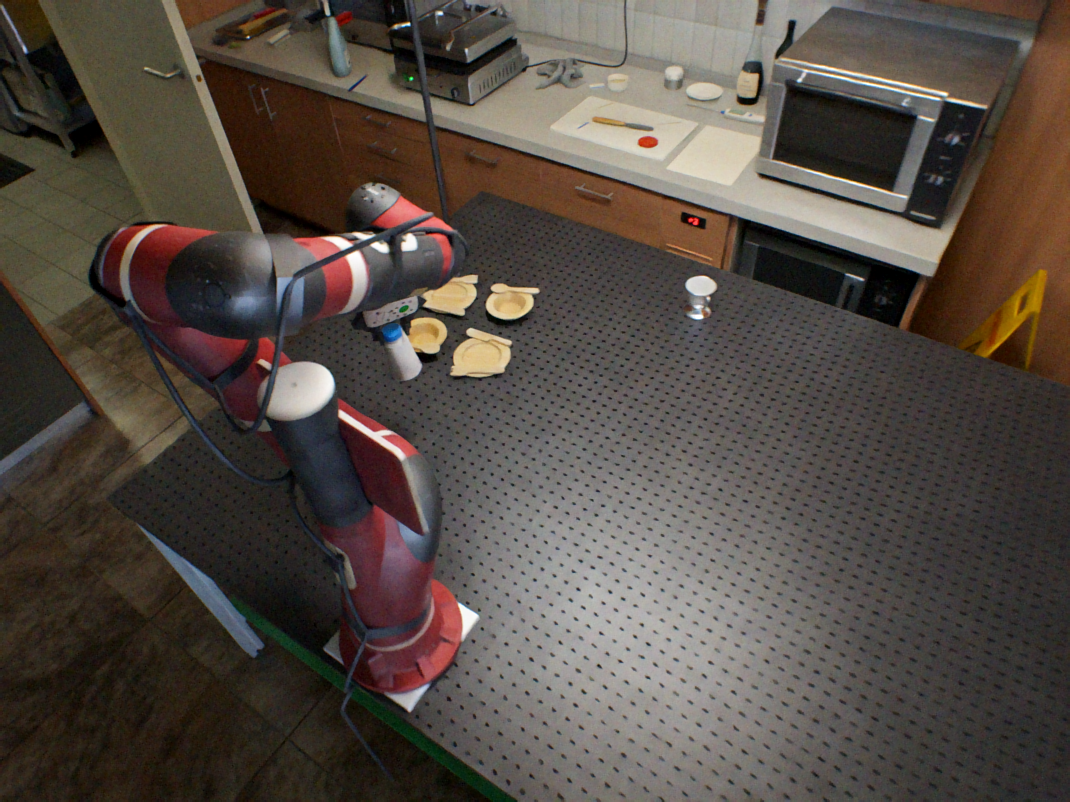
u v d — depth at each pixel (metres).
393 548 0.979
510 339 1.710
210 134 2.417
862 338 1.655
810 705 1.112
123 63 2.474
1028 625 1.177
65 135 3.979
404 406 1.582
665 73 2.399
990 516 1.323
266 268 0.677
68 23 2.535
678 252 2.208
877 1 2.009
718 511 1.360
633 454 1.462
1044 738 1.058
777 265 2.120
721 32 2.316
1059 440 1.430
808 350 1.637
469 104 2.409
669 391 1.573
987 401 1.509
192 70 2.250
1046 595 1.211
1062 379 2.390
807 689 1.129
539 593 1.265
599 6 2.501
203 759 1.835
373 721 1.883
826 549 1.294
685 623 1.214
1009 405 1.498
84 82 2.857
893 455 1.427
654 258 1.894
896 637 1.177
